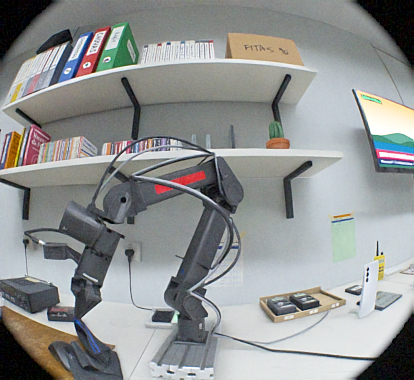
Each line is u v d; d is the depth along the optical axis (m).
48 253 0.285
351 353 0.261
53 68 0.685
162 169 0.697
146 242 0.821
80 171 0.660
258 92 0.846
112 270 0.796
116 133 0.913
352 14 0.937
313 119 0.933
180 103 0.941
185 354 0.344
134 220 0.838
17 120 0.797
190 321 0.394
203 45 0.755
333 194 0.860
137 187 0.388
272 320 0.550
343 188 0.865
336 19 1.058
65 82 0.664
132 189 0.378
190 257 0.445
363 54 1.079
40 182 0.762
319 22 1.132
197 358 0.319
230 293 0.782
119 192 0.361
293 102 0.904
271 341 0.412
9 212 0.835
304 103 0.951
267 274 0.796
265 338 0.443
